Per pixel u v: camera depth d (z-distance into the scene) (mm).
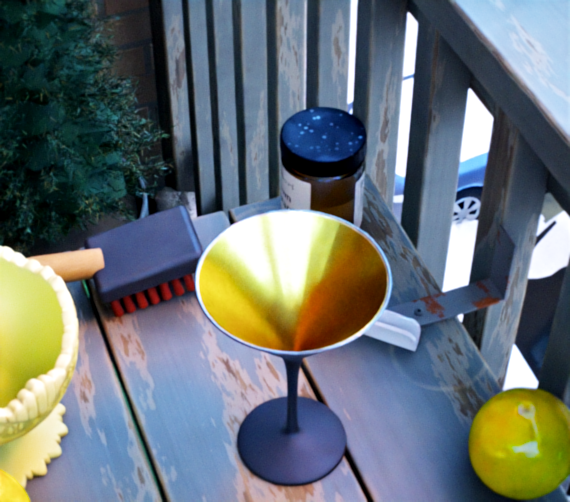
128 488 802
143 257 891
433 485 801
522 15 789
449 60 936
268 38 1357
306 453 810
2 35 1550
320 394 859
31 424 739
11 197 1598
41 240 1818
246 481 806
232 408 850
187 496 798
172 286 932
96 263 888
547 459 744
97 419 843
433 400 852
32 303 815
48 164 1648
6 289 820
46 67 1591
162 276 887
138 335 898
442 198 1048
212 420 842
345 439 825
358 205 933
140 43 2014
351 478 807
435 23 835
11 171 1633
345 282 740
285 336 761
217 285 725
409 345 876
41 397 723
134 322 907
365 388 861
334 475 809
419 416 843
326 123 911
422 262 948
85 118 1678
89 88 1618
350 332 702
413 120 1007
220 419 843
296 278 755
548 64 750
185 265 886
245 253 745
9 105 1598
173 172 2123
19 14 1516
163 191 2168
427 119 978
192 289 912
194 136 1897
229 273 736
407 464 814
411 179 1048
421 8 851
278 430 820
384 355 882
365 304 717
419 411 846
